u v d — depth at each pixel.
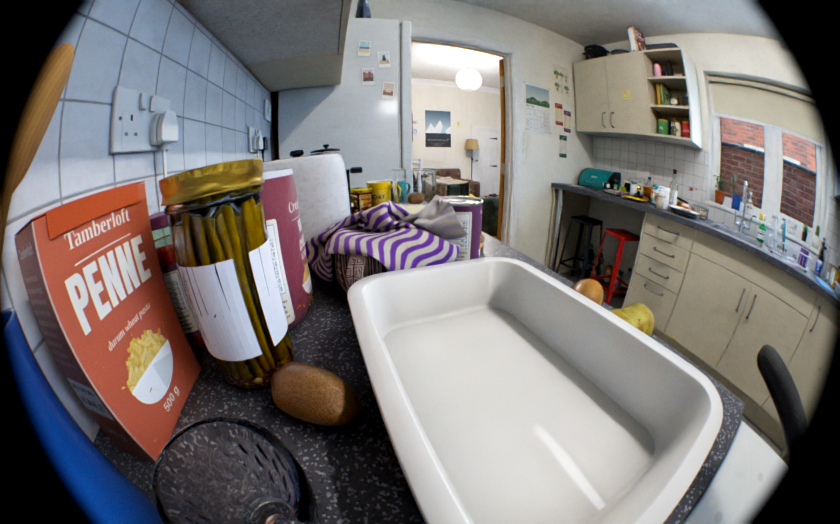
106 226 0.089
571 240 2.486
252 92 0.670
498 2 1.384
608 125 1.715
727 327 0.763
